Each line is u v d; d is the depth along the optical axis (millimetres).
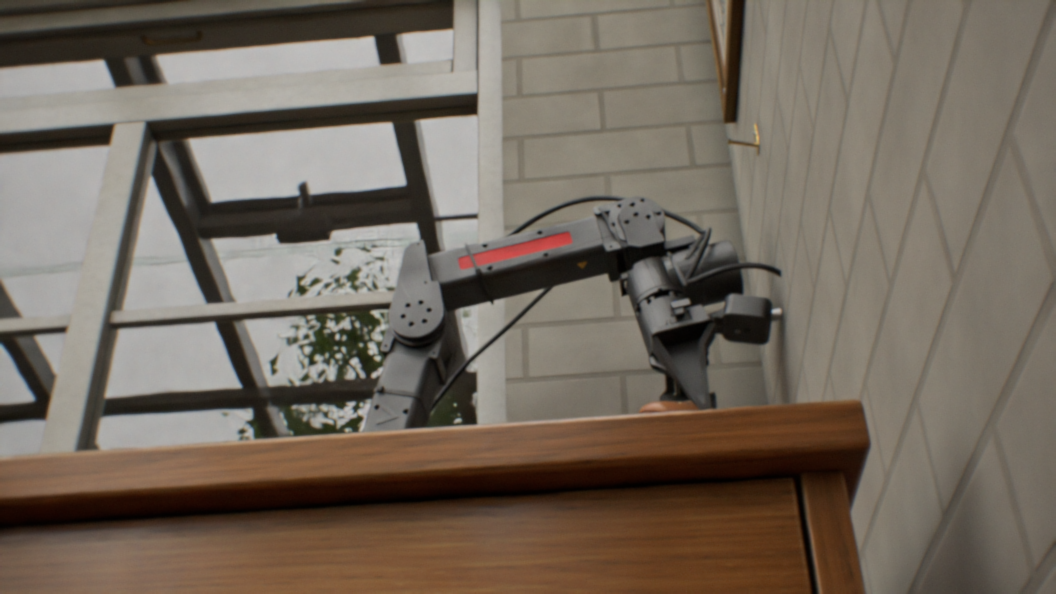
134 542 605
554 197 1545
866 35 736
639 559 576
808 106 955
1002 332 520
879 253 743
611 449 586
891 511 763
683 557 575
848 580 561
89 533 611
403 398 1169
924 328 649
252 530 603
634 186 1544
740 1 1300
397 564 586
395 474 590
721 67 1491
